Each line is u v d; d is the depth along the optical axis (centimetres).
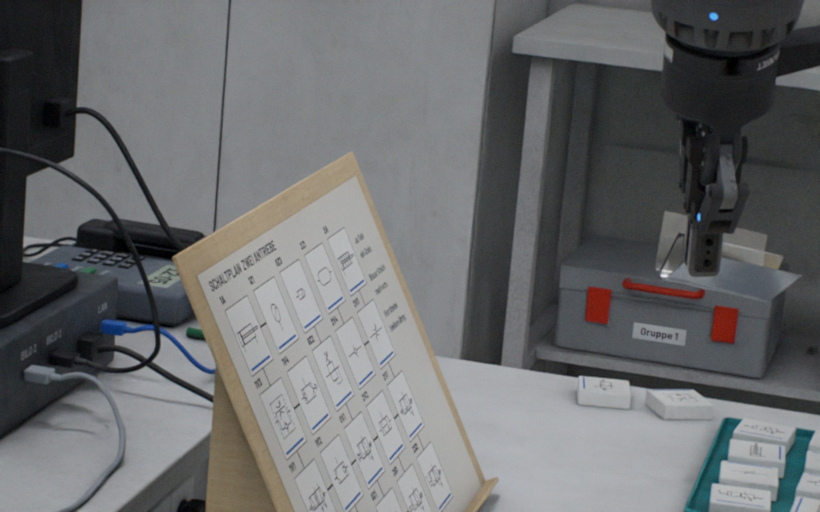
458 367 246.6
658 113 461.2
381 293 197.9
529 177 412.0
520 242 414.9
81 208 438.1
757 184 459.0
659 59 398.6
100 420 218.2
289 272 179.4
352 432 180.2
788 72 149.9
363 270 195.6
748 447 220.7
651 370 426.9
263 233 177.3
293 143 424.4
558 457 219.3
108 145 434.0
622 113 463.1
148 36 427.5
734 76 146.9
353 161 203.2
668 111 460.6
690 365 426.7
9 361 208.9
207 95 426.8
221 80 425.5
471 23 411.0
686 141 154.0
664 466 219.4
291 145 424.6
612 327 429.4
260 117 425.0
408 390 195.8
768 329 422.2
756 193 459.4
